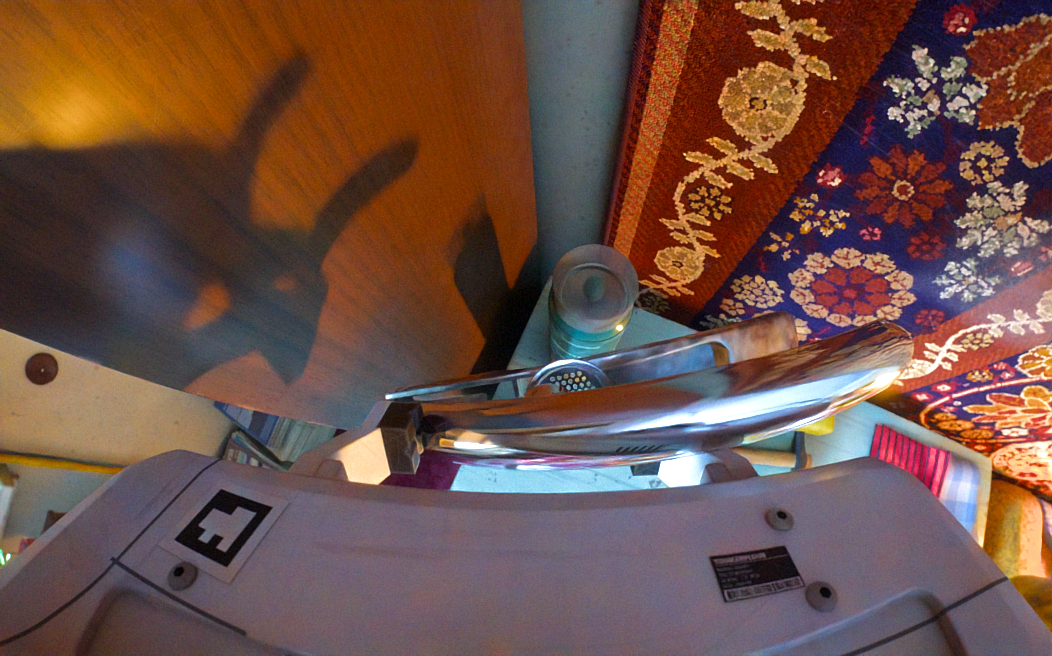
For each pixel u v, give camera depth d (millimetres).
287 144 112
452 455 110
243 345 125
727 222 329
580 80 275
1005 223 143
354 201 159
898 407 437
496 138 270
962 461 319
